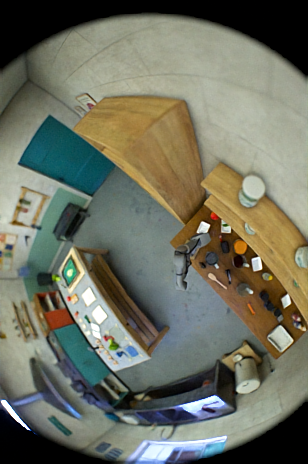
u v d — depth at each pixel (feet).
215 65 0.414
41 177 6.312
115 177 9.852
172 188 2.609
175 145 1.765
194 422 2.256
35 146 4.852
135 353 4.455
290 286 1.829
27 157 4.923
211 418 2.066
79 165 7.960
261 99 0.467
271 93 0.330
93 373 6.660
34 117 3.407
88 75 1.267
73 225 10.310
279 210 1.489
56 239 9.680
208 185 2.028
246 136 1.044
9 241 6.840
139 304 7.791
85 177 9.011
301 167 0.664
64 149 6.362
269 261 2.162
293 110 0.294
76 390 4.783
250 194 1.364
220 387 4.221
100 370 7.272
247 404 1.755
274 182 1.236
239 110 0.783
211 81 0.642
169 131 1.492
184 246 2.853
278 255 1.453
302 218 1.099
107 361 4.995
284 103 0.313
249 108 0.666
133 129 1.425
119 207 9.255
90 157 8.051
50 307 9.656
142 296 7.777
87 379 5.878
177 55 0.466
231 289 3.467
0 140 2.760
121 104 1.704
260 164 1.232
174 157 1.963
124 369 7.582
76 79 1.487
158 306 7.299
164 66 0.698
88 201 10.467
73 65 0.890
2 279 7.637
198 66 0.521
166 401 3.856
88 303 5.711
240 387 2.611
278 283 2.816
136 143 1.376
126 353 4.640
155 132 1.393
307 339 2.155
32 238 8.552
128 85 1.354
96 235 9.863
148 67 0.793
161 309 7.203
